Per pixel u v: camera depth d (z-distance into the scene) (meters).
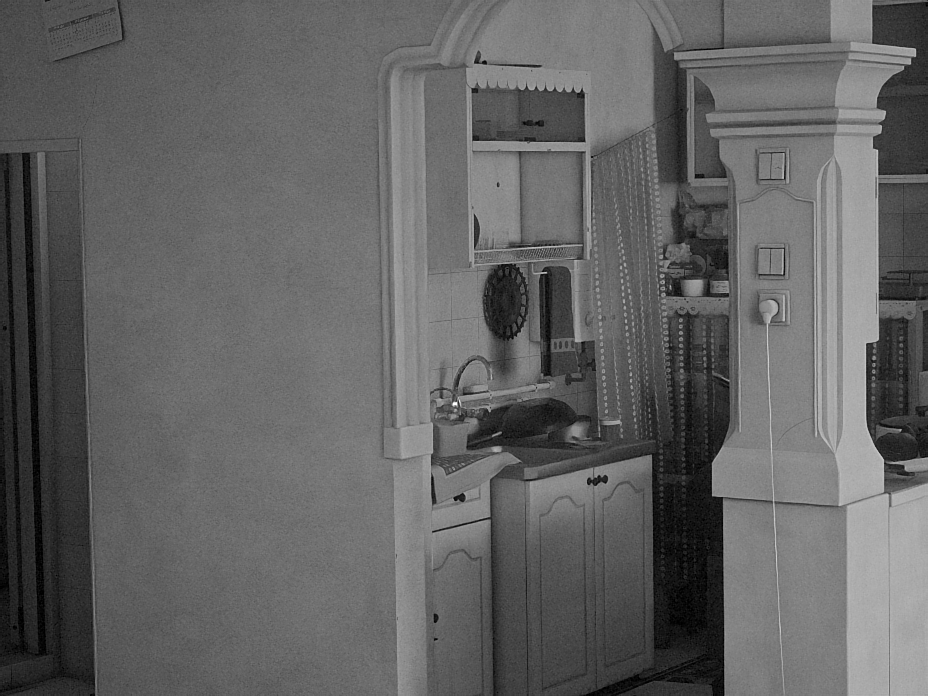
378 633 5.631
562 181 7.655
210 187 5.855
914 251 8.189
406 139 5.525
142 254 6.018
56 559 7.294
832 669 4.880
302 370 5.715
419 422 5.619
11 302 7.312
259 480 5.830
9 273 7.298
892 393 8.283
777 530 4.935
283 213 5.713
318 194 5.640
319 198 5.639
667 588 8.191
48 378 7.238
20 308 7.230
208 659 5.985
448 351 7.436
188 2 5.852
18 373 7.295
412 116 5.536
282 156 5.701
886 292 7.941
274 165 5.719
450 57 5.387
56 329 7.224
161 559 6.061
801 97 4.814
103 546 6.190
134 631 6.143
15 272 7.267
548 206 7.696
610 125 8.304
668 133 8.680
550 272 7.420
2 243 7.285
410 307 5.559
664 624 8.135
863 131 4.877
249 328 5.811
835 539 4.852
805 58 4.737
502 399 7.723
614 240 7.837
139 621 6.129
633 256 8.087
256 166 5.755
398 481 5.582
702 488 7.899
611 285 7.855
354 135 5.557
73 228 7.143
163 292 5.983
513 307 7.724
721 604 7.888
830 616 4.873
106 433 6.150
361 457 5.621
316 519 5.724
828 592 4.872
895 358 7.893
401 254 5.515
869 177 5.041
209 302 5.887
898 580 5.076
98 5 6.035
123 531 6.139
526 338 7.842
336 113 5.586
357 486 5.635
